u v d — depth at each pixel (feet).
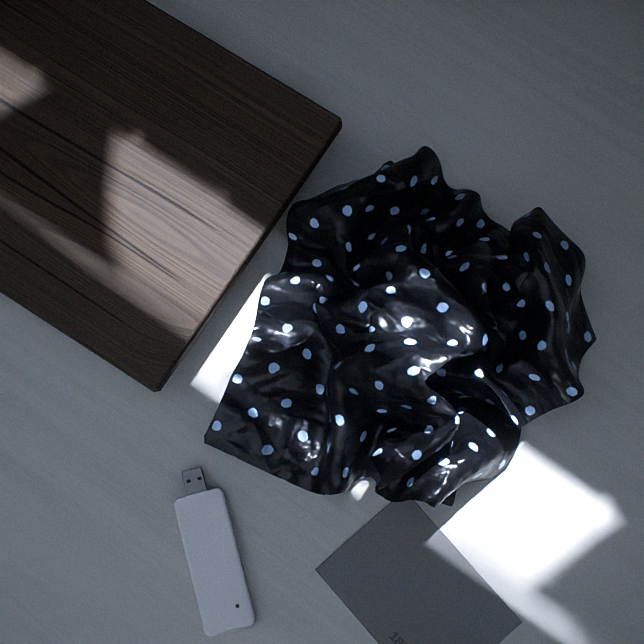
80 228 2.115
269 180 2.142
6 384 2.162
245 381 2.134
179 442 2.140
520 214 2.254
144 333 2.069
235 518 2.108
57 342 2.183
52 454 2.132
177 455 2.134
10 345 2.180
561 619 2.071
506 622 2.063
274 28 2.344
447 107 2.307
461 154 2.283
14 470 2.124
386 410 2.042
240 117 2.171
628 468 2.138
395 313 2.019
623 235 2.247
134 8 2.223
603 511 2.118
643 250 2.240
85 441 2.138
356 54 2.332
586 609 2.076
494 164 2.279
